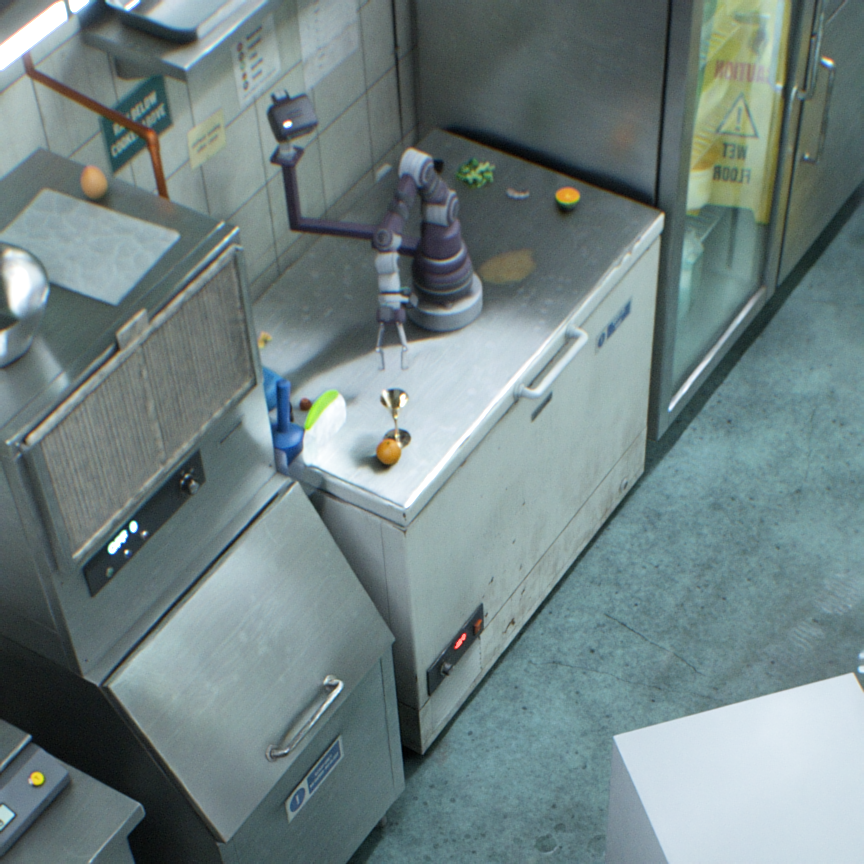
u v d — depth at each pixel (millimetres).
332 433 3667
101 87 3330
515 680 4415
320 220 3843
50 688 3277
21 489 2787
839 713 3259
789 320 5153
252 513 3388
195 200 3730
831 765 3193
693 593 4568
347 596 3540
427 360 3803
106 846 3131
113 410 2888
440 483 3645
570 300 3906
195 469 3184
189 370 3093
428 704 4126
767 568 4613
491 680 4416
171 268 2931
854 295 5211
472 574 4020
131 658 3184
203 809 3320
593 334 4033
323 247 4019
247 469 3349
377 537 3678
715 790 3165
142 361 2891
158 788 3339
